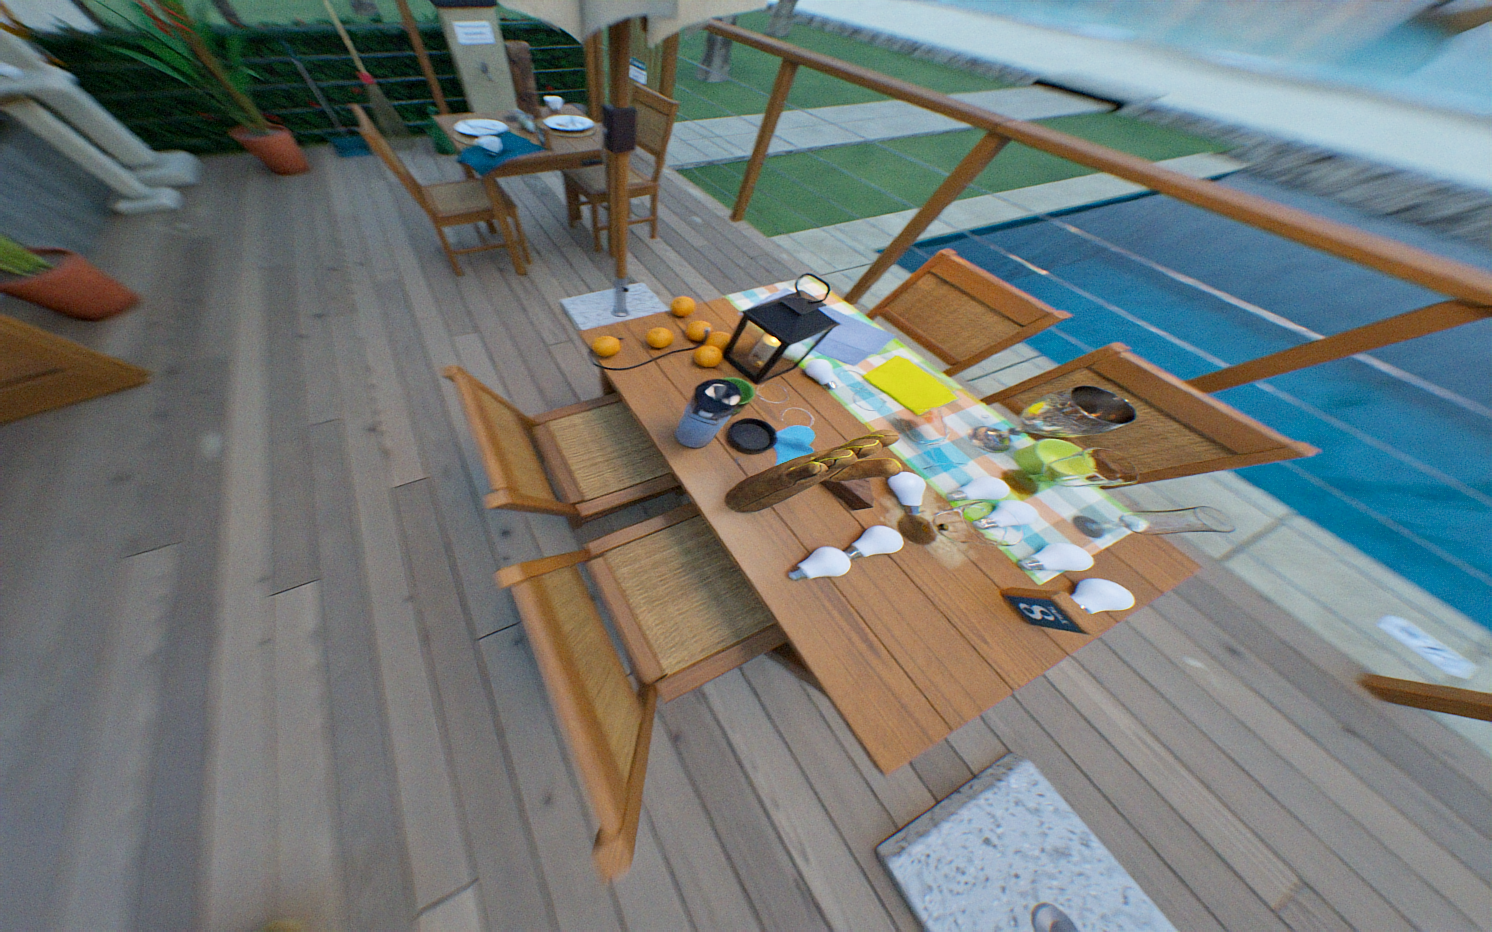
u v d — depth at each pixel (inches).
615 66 38.65
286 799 37.34
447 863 35.27
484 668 44.14
